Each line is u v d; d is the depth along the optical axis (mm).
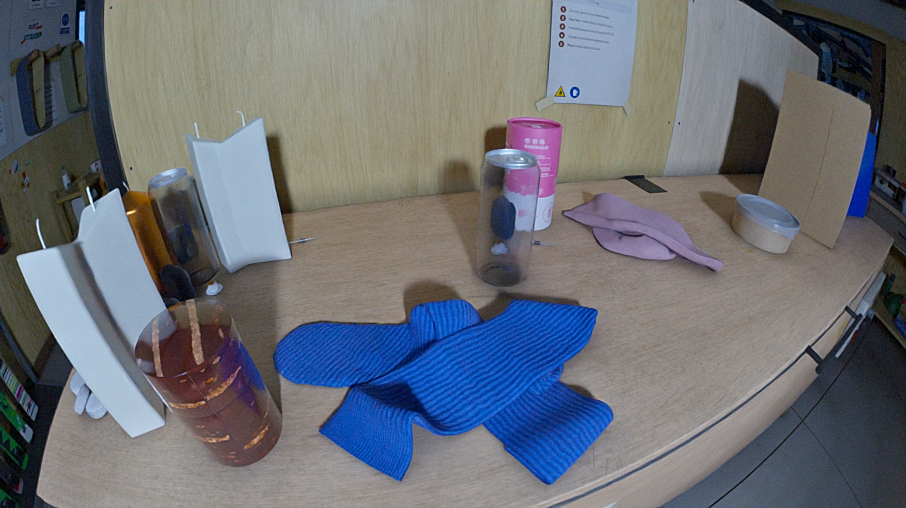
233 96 503
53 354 1165
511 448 249
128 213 333
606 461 241
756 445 989
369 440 255
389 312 397
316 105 557
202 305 218
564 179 770
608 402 291
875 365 1080
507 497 222
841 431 859
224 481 210
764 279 441
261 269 463
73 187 1453
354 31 512
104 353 185
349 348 341
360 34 517
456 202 651
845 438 814
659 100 730
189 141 360
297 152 587
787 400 601
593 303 410
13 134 819
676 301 408
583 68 641
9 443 413
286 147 577
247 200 427
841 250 520
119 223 215
